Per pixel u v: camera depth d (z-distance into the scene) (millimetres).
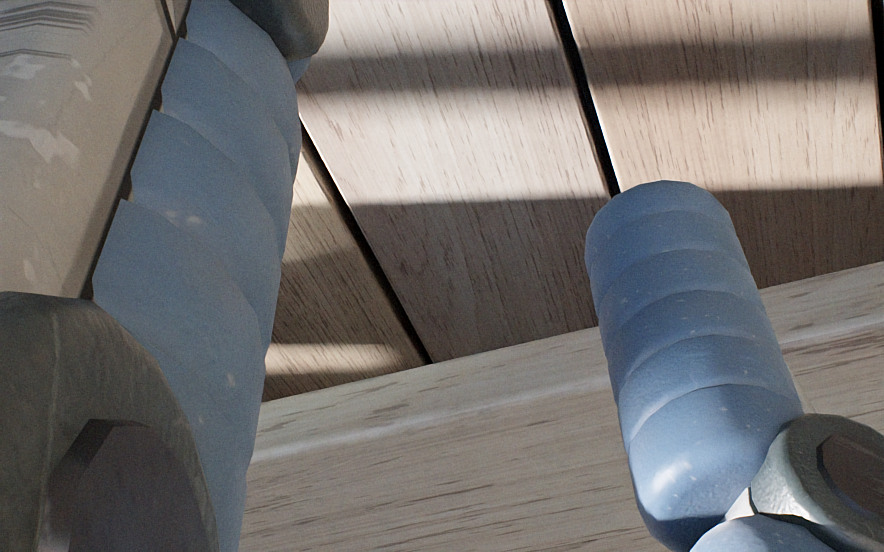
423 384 294
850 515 85
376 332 695
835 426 93
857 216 634
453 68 558
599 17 539
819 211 630
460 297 674
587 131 588
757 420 92
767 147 597
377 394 297
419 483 305
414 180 609
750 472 91
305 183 609
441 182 610
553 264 656
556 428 289
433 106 574
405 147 593
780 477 87
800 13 540
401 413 290
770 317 273
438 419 286
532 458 298
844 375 275
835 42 552
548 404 281
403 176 607
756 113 581
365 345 703
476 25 541
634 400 100
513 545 328
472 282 665
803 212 631
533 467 300
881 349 269
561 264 656
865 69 563
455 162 601
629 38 548
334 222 630
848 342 267
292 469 299
